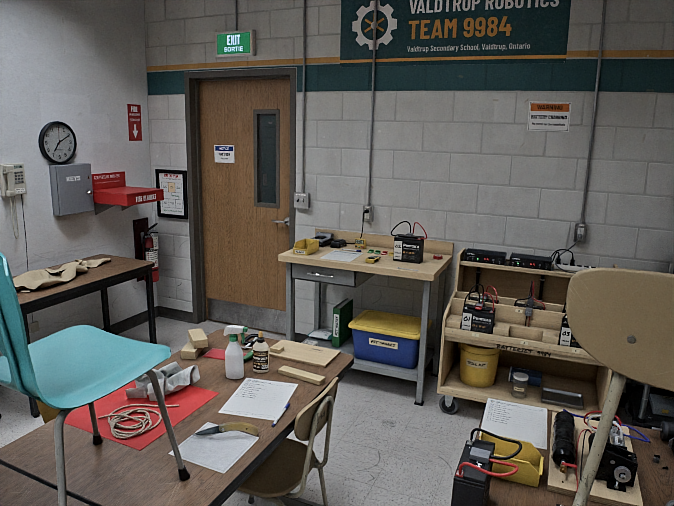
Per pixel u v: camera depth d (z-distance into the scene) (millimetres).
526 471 1462
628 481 1450
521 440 1691
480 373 3224
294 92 3865
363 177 3788
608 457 1434
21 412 3129
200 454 1584
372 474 2664
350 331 3957
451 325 3109
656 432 1735
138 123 4369
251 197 4333
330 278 3446
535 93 3214
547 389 3205
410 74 3503
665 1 2833
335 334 3749
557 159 3239
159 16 4223
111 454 1567
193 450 1603
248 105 4174
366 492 2525
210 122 4352
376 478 2632
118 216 4290
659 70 2916
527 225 3392
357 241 3753
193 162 4395
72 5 3637
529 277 3372
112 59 4035
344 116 3753
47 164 3621
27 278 3205
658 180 3031
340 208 3910
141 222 4519
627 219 3142
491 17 3223
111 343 1399
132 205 4254
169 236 4634
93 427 1590
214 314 4739
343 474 2659
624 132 3056
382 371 3444
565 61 3105
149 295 3902
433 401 3420
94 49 3866
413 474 2668
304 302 4198
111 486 1422
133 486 1426
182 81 4256
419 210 3667
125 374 1226
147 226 4592
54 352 1339
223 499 1490
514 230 3432
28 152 3473
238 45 3926
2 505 1320
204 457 1570
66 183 3683
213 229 4556
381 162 3709
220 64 4080
